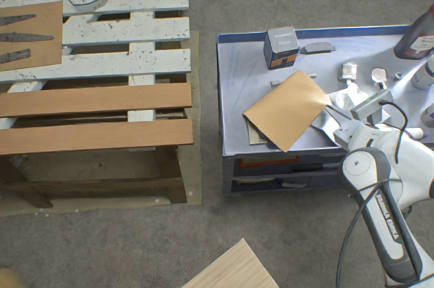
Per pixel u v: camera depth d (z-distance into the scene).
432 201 1.833
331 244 1.768
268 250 1.760
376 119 0.748
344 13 2.214
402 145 0.711
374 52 1.157
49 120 1.231
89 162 1.909
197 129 1.967
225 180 1.324
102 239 1.781
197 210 1.824
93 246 1.770
